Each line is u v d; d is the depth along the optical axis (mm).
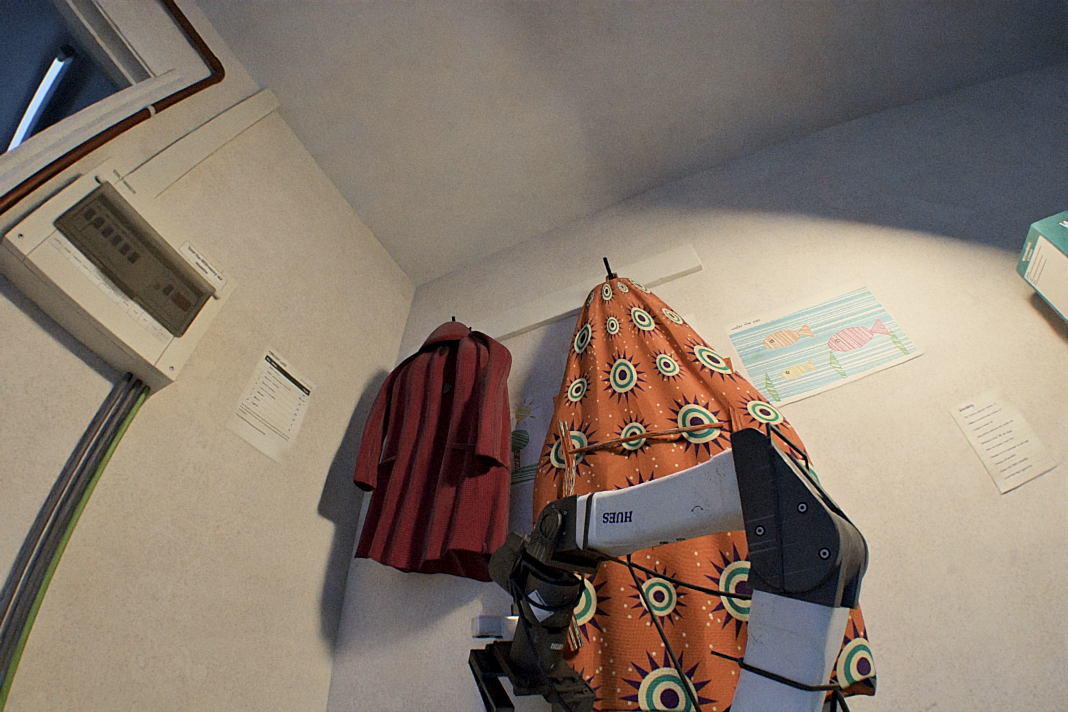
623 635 471
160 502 512
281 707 545
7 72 796
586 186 1214
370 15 856
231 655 515
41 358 401
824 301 723
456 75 979
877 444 533
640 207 1183
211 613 517
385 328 1222
